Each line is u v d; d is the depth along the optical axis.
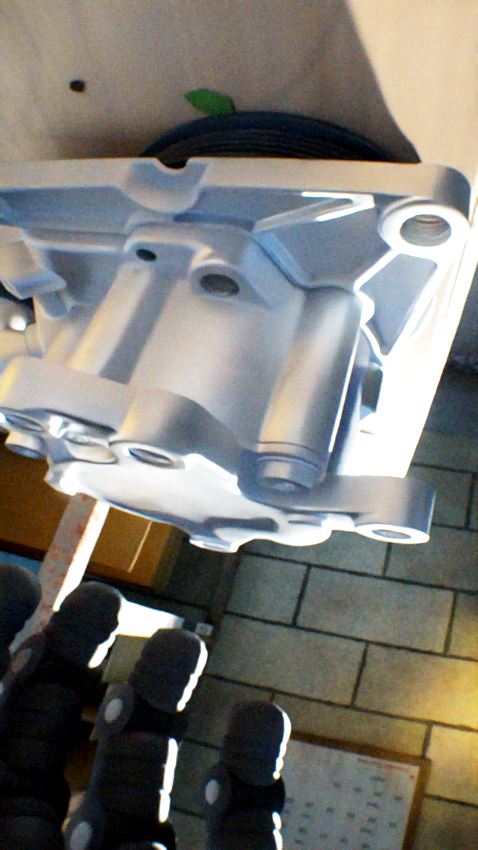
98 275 0.151
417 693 1.325
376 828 1.168
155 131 0.172
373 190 0.110
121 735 0.101
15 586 0.099
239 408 0.127
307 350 0.134
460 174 0.113
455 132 0.147
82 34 0.142
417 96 0.140
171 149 0.170
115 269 0.147
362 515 0.125
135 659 1.044
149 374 0.130
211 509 0.158
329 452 0.127
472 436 1.656
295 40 0.132
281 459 0.122
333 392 0.130
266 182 0.116
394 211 0.112
